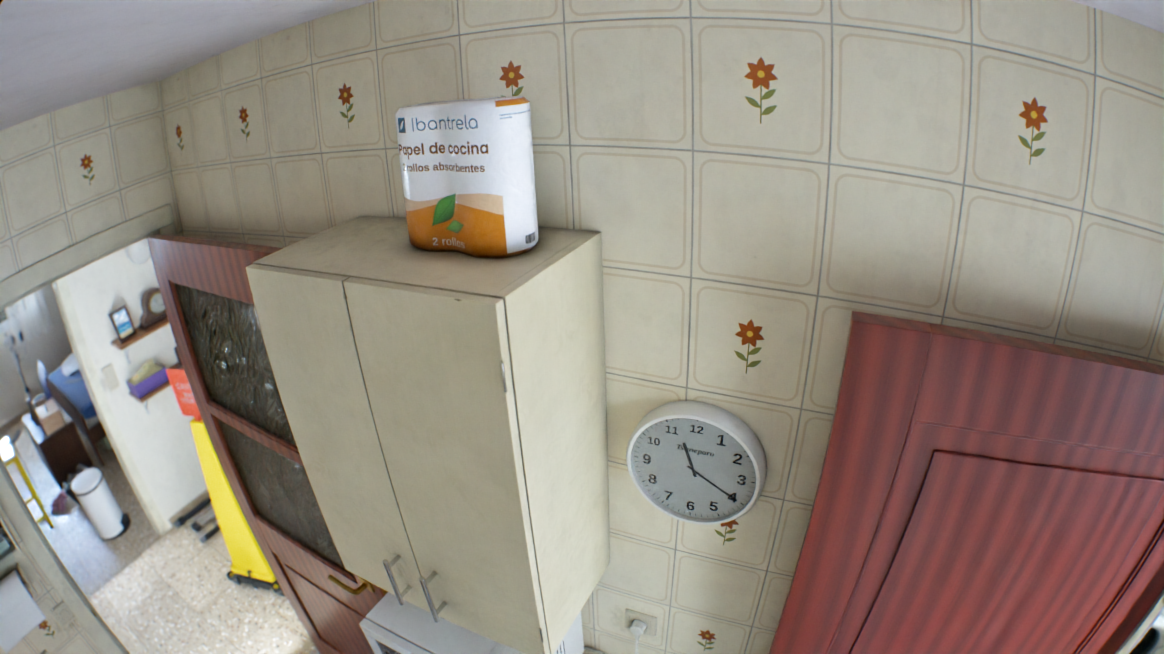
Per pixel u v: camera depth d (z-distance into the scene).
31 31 0.337
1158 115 0.470
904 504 0.787
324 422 1.004
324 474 1.092
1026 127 0.595
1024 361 0.617
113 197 1.291
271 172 1.248
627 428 1.106
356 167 1.123
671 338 0.985
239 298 1.241
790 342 0.895
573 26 0.820
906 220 0.736
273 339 0.972
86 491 2.654
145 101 1.309
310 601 1.983
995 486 0.704
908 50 0.633
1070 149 0.572
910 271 0.762
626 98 0.840
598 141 0.890
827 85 0.707
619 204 0.922
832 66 0.691
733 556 1.133
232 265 1.201
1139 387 0.541
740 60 0.744
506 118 0.767
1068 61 0.521
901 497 0.785
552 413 0.897
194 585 2.622
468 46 0.905
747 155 0.801
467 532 0.948
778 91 0.741
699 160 0.836
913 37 0.621
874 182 0.735
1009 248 0.676
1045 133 0.583
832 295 0.833
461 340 0.760
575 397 0.966
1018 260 0.675
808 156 0.763
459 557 0.996
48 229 1.101
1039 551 0.707
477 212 0.824
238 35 0.957
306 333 0.914
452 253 0.891
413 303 0.771
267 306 0.939
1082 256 0.619
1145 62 0.449
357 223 1.113
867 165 0.730
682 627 1.300
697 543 1.158
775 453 0.990
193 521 3.098
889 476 0.768
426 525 0.996
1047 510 0.677
